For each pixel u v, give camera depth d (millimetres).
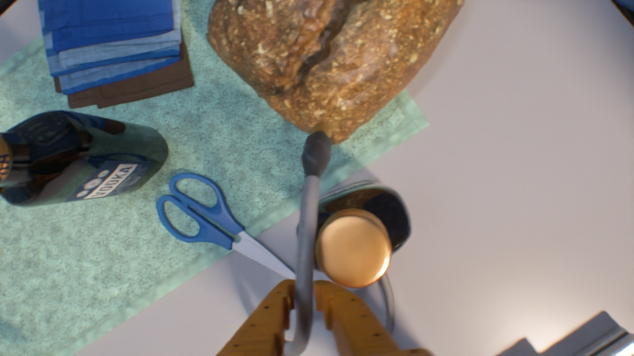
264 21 204
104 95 293
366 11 188
